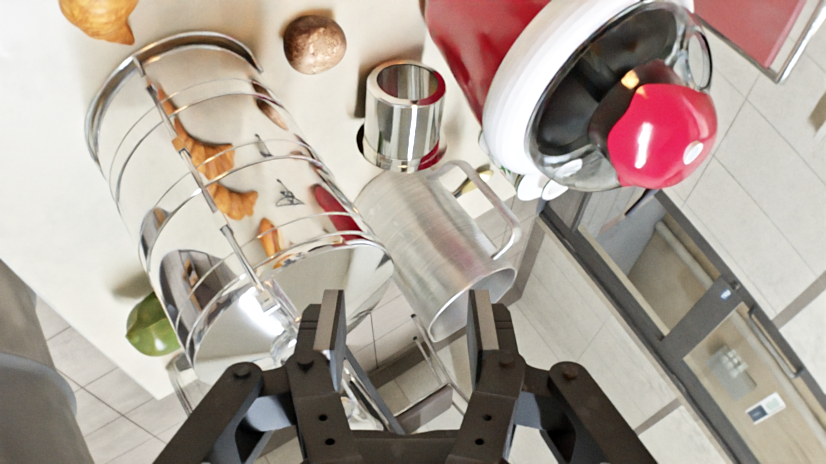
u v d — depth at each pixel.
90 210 0.511
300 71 0.496
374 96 0.560
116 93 0.418
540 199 3.322
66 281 0.557
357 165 0.698
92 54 0.399
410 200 0.716
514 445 3.732
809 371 2.053
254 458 0.190
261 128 0.402
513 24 0.441
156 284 0.387
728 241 2.165
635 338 3.148
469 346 0.229
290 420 0.196
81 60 0.397
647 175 0.458
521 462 3.681
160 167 0.384
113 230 0.548
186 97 0.402
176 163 0.380
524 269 3.919
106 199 0.514
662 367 3.053
